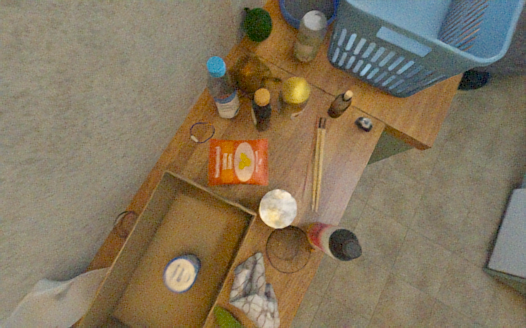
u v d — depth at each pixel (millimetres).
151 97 436
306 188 565
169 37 400
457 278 1387
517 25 1025
